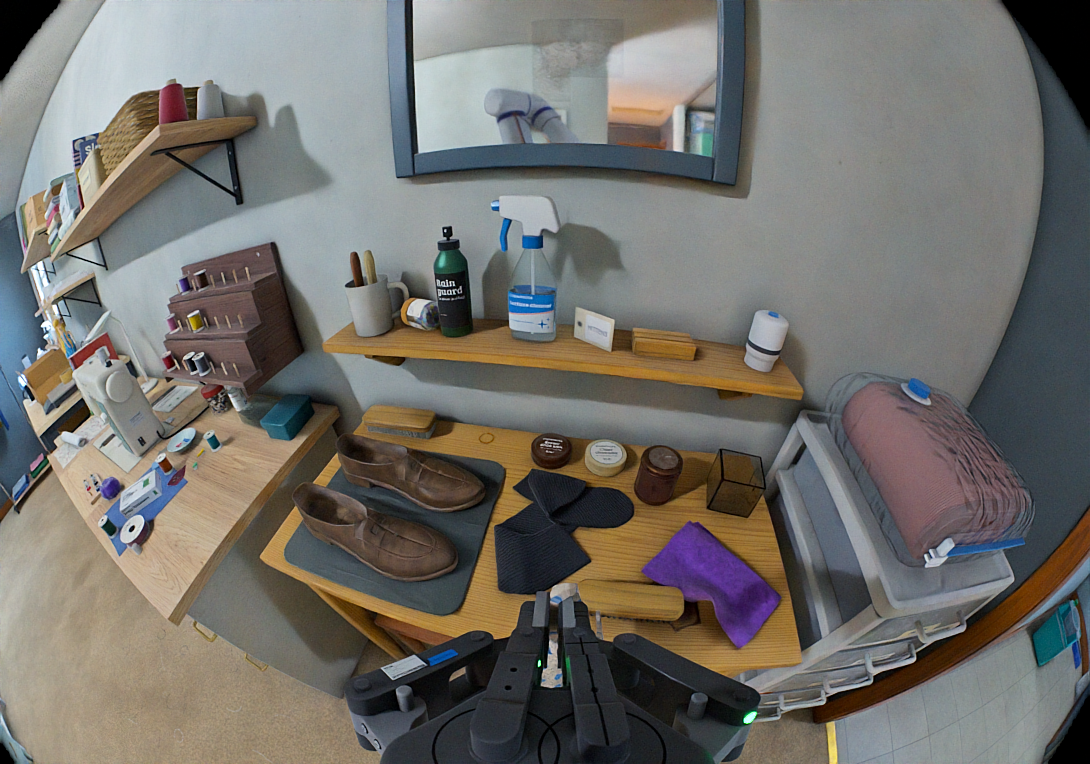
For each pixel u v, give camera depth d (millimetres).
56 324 607
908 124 227
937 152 226
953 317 360
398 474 546
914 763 356
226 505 541
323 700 794
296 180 489
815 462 472
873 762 450
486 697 77
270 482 606
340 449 585
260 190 505
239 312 583
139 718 483
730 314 504
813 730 632
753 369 466
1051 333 180
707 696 76
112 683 524
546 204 405
